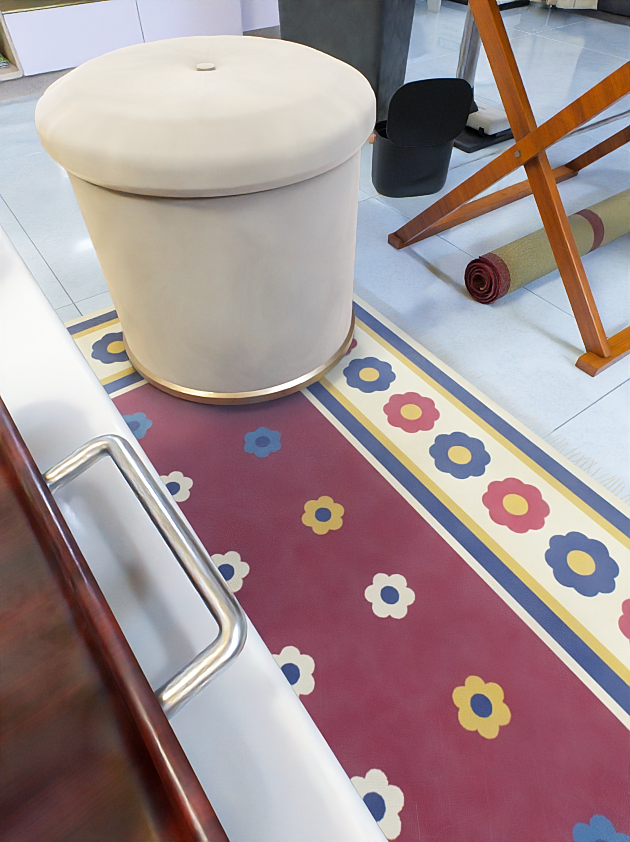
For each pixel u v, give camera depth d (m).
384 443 0.840
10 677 0.185
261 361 0.804
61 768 0.167
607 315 1.063
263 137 0.579
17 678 0.185
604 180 1.458
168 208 0.616
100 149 0.578
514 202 1.377
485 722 0.581
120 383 0.931
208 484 0.789
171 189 0.580
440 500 0.770
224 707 0.185
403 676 0.612
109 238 0.690
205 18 2.051
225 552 0.716
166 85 0.636
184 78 0.649
